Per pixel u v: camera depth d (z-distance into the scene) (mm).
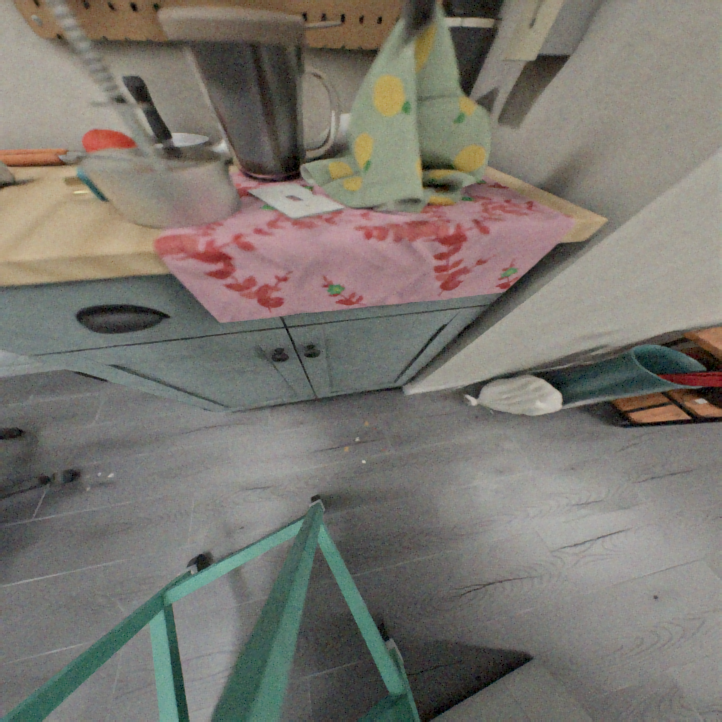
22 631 585
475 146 227
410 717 393
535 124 306
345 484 803
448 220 228
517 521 746
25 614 603
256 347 436
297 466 835
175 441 882
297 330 390
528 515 757
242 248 198
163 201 188
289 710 521
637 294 429
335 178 267
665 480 829
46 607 611
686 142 199
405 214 238
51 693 305
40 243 190
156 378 492
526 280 367
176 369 467
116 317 266
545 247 259
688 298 495
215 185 199
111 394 999
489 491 798
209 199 202
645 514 765
